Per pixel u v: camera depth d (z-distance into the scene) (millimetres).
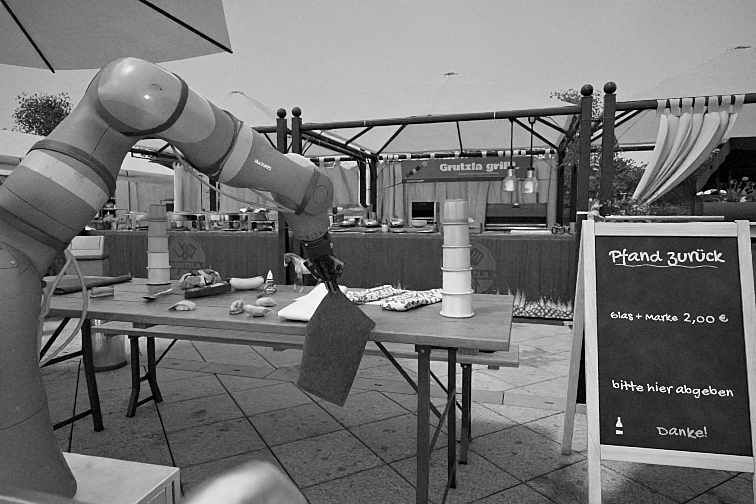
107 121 875
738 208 3908
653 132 6718
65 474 830
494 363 2011
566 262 4896
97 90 842
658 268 1769
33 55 3360
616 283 1786
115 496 838
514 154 7574
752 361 1662
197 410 2671
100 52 3248
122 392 2942
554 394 2916
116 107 829
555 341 4156
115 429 2433
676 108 4249
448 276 1423
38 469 775
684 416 1677
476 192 7865
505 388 3018
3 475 732
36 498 308
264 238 5746
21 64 3408
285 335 2411
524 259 5013
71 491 830
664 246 1777
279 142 5491
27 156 795
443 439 2327
